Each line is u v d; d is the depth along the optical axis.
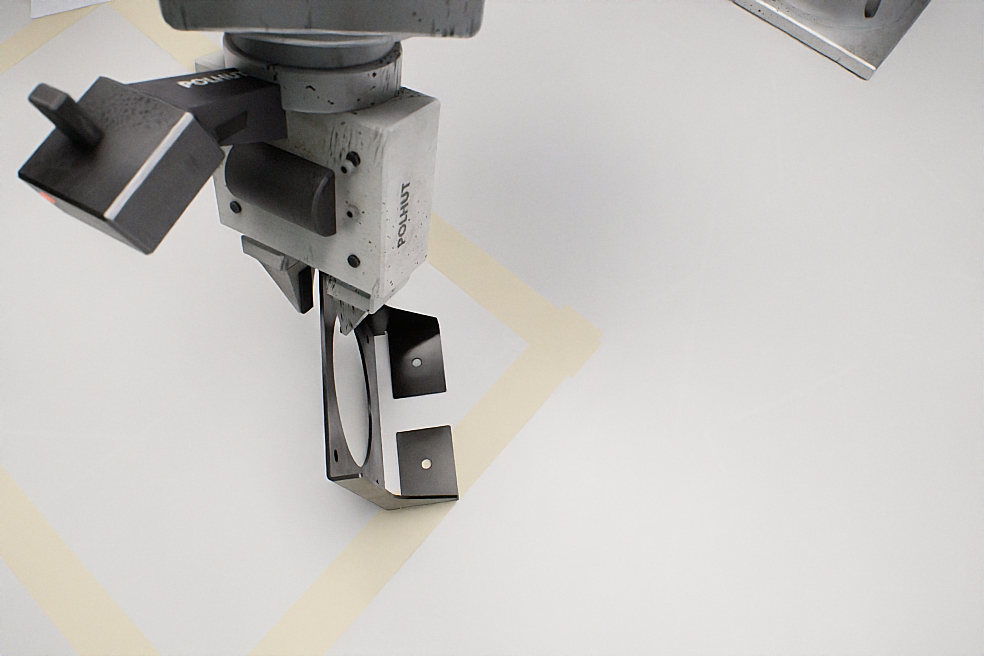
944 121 0.550
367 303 0.300
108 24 0.585
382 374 0.457
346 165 0.244
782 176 0.524
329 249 0.284
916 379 0.458
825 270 0.491
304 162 0.258
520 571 0.407
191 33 0.580
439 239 0.498
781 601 0.401
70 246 0.494
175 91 0.200
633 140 0.537
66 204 0.182
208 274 0.486
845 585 0.404
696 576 0.407
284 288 0.337
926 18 0.598
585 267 0.490
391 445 0.437
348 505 0.422
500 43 0.577
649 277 0.488
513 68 0.566
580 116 0.546
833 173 0.526
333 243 0.280
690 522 0.419
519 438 0.440
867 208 0.514
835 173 0.526
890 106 0.555
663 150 0.533
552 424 0.444
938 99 0.559
